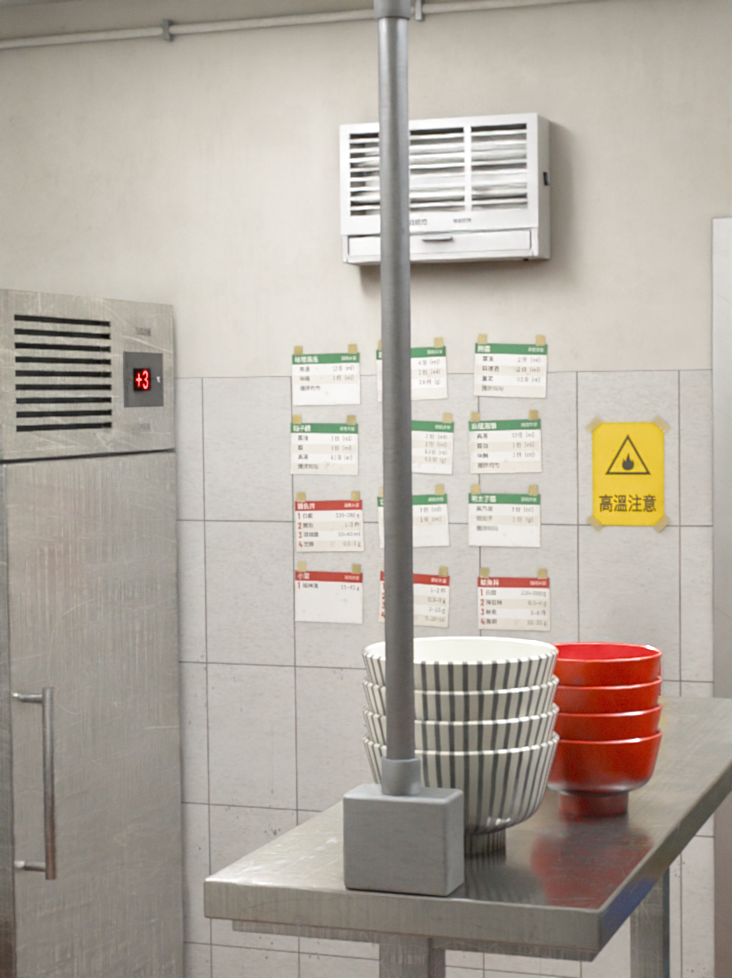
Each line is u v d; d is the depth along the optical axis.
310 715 4.008
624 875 1.429
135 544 3.849
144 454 3.891
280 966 4.058
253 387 4.015
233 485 4.041
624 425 3.756
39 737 3.489
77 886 3.627
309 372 3.969
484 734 1.460
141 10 4.059
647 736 1.627
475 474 3.863
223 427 4.042
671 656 3.748
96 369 3.697
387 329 1.371
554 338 3.796
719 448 3.690
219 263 4.027
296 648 4.011
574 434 3.791
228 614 4.059
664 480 3.736
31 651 3.460
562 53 3.763
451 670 1.456
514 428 3.829
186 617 4.092
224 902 1.428
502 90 3.807
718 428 3.688
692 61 3.679
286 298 3.981
